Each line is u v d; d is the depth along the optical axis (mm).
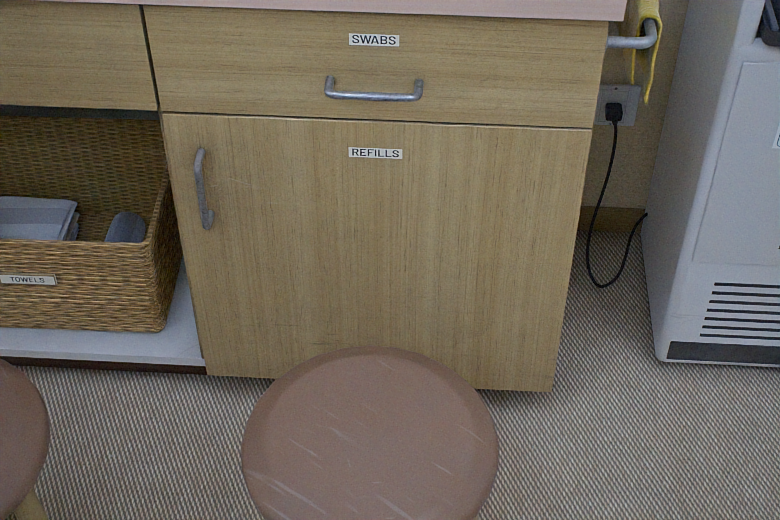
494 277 1670
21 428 1396
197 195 1547
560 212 1574
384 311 1736
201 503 1789
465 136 1492
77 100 1492
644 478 1820
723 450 1857
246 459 1376
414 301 1717
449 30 1381
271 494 1335
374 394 1429
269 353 1822
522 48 1392
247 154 1537
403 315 1740
